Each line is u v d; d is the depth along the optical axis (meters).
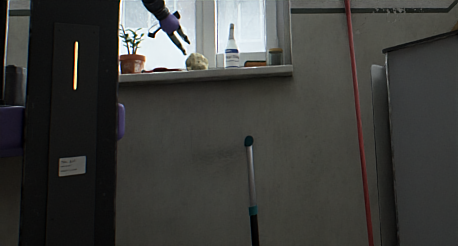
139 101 1.819
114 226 0.961
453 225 1.356
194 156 1.868
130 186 1.762
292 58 2.095
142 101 1.823
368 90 2.221
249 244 1.899
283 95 2.052
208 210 1.858
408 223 1.437
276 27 2.187
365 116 2.194
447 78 1.407
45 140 0.898
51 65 0.923
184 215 1.820
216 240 1.852
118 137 1.064
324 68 2.149
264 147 1.984
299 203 2.006
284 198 1.984
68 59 0.943
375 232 2.124
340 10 2.227
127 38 1.850
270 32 2.171
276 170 1.989
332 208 2.061
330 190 2.070
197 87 1.913
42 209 0.879
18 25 1.699
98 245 0.936
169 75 1.792
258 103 2.003
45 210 0.882
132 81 1.739
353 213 2.096
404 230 1.443
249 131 1.969
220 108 1.937
